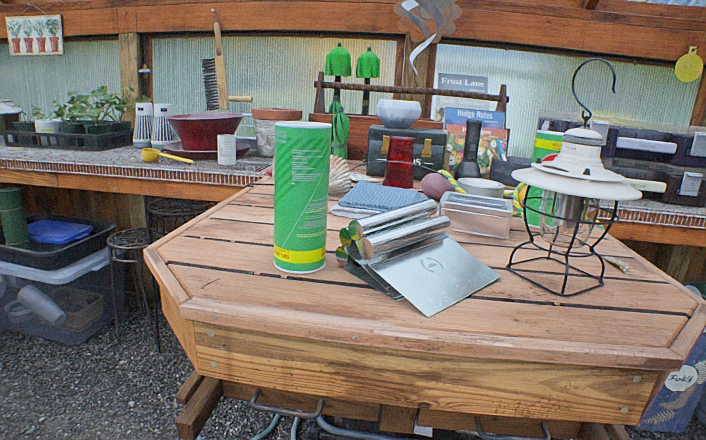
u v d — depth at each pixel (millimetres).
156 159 1201
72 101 1527
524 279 509
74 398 1261
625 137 1059
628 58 1350
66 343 1537
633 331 389
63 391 1285
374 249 455
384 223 497
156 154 1191
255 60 1592
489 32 1378
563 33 1339
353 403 649
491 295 462
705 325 420
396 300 440
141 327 1716
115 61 1673
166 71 1655
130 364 1463
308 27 1463
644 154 1062
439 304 430
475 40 1437
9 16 1609
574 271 540
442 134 1058
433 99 1541
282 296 437
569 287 489
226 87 1558
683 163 1009
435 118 1453
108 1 1531
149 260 508
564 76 1442
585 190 419
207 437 1174
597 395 386
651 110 1423
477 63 1478
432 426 642
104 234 1613
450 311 423
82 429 1136
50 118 1799
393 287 439
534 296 463
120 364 1458
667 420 1213
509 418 617
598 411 391
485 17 1365
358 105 1589
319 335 390
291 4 1446
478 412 411
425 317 410
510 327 395
